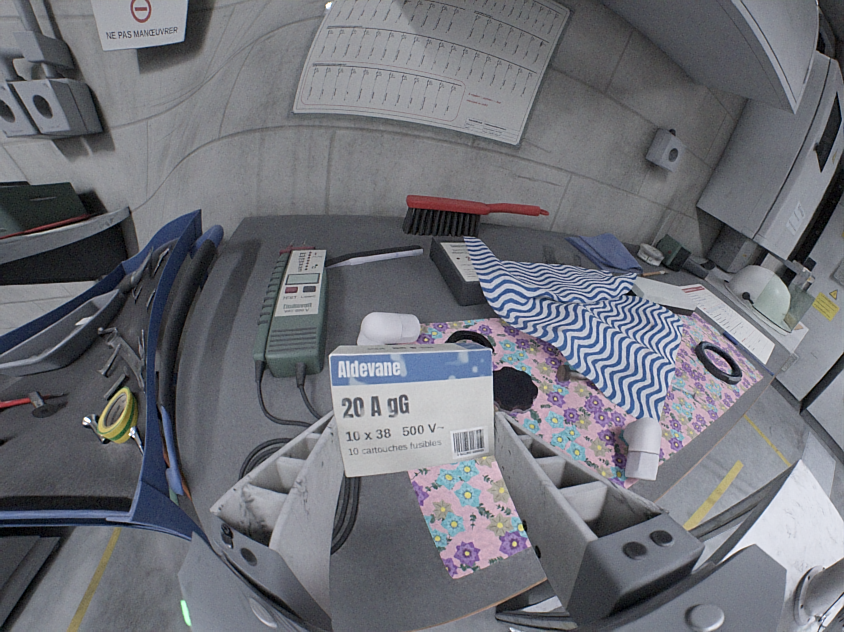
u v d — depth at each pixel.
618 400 0.310
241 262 0.239
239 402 0.139
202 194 0.204
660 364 0.381
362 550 0.120
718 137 0.809
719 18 0.270
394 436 0.084
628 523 0.059
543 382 0.298
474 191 0.551
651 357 0.383
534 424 0.251
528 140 0.536
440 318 0.322
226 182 0.242
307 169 0.343
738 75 0.439
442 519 0.158
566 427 0.260
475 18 0.321
